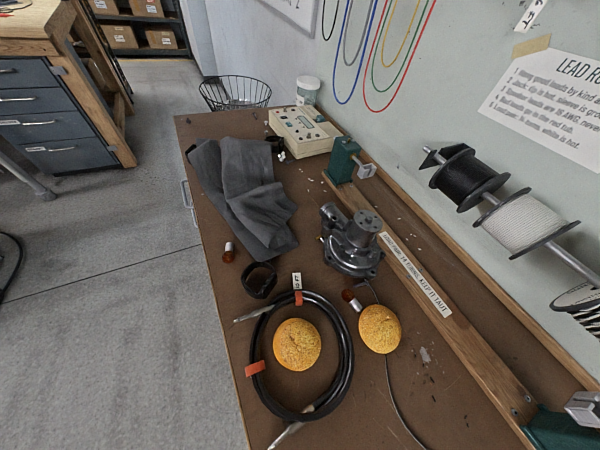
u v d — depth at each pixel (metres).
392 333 0.341
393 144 0.578
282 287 0.401
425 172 0.517
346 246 0.412
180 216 1.534
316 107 0.852
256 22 1.230
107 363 0.991
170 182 1.722
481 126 0.391
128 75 2.758
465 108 0.406
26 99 1.196
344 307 0.392
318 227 0.499
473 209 0.443
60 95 1.266
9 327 1.029
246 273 0.392
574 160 0.305
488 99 0.371
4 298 1.099
